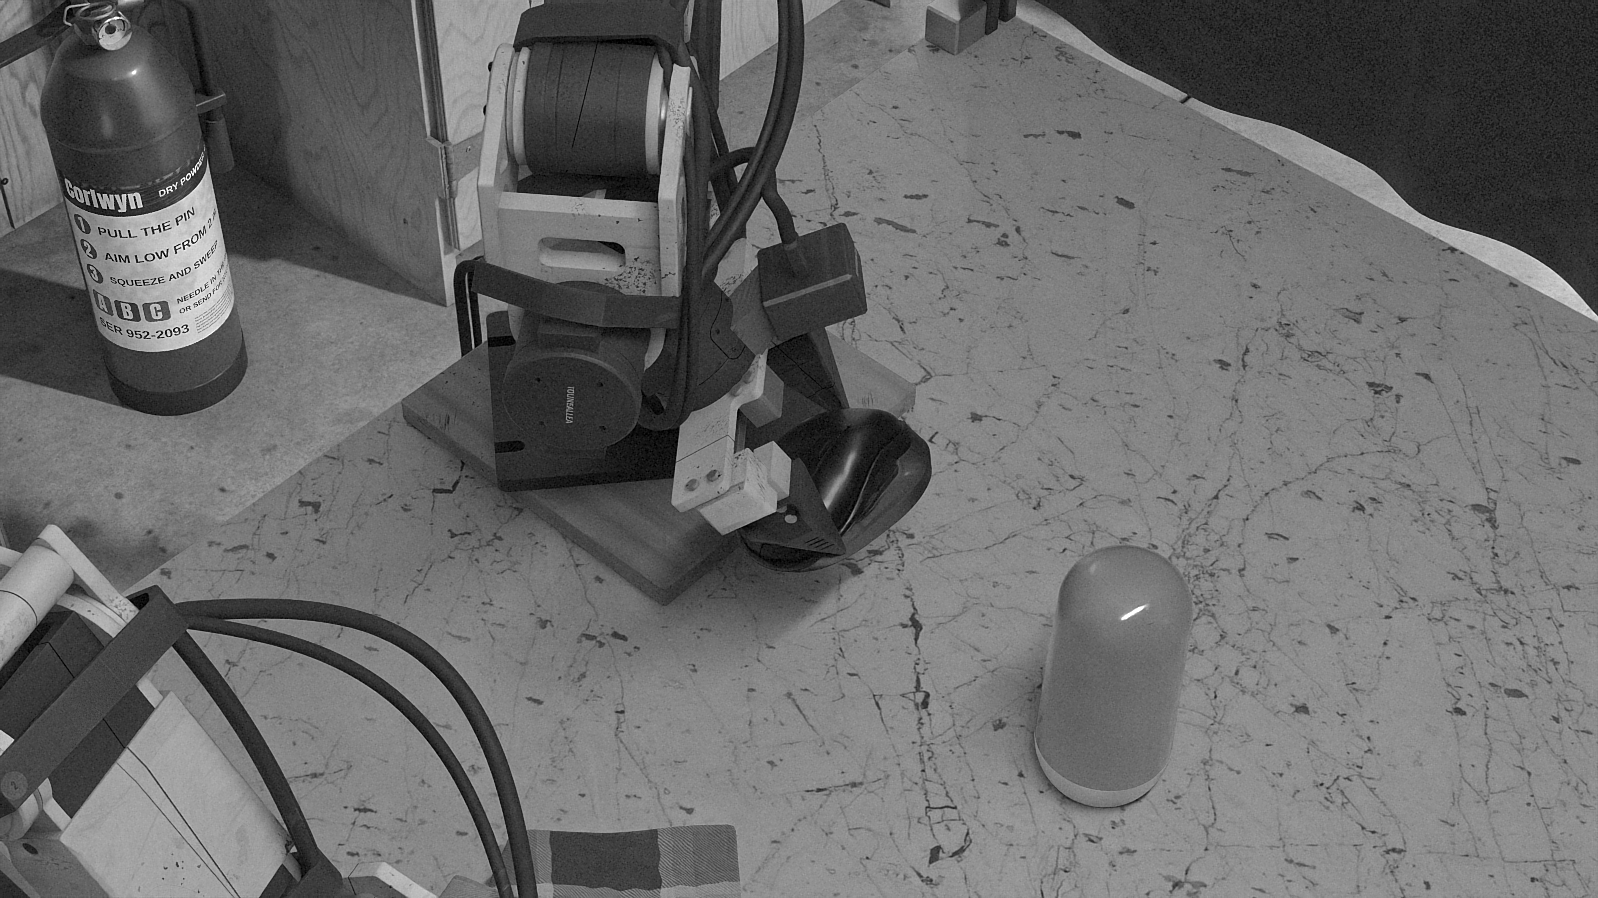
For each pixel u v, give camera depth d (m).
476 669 1.239
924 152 1.519
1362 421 1.365
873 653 1.249
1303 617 1.268
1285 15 1.483
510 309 1.054
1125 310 1.424
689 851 1.163
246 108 2.577
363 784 1.190
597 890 1.143
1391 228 1.475
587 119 1.005
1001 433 1.355
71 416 2.402
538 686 1.232
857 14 2.857
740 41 2.637
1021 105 1.551
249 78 2.536
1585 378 1.390
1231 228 1.473
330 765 1.198
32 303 2.510
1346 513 1.318
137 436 2.384
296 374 2.445
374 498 1.318
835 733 1.214
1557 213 1.428
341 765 1.198
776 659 1.246
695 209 1.019
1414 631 1.263
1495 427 1.363
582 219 1.013
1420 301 1.432
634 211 1.012
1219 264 1.452
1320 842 1.173
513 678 1.236
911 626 1.261
